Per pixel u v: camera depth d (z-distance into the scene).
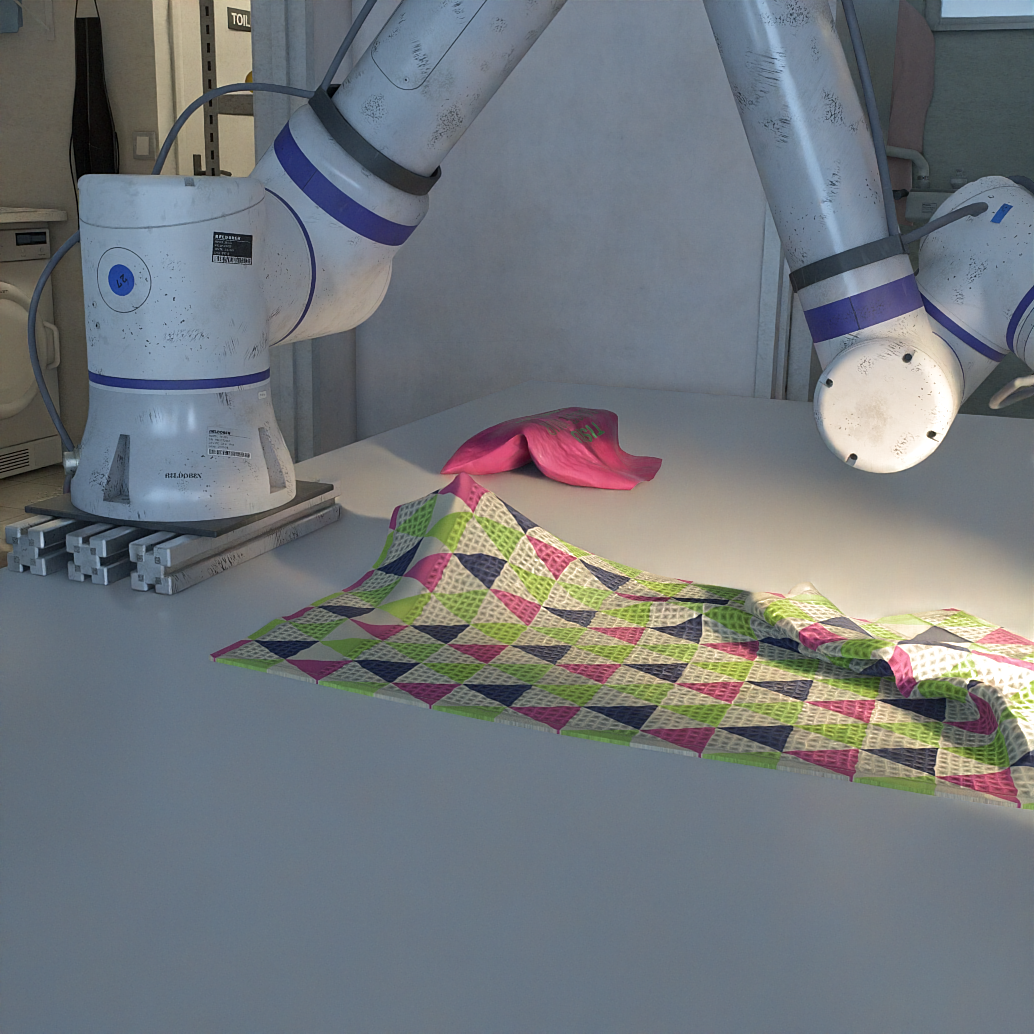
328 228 1.310
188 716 0.896
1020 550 1.329
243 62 4.932
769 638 1.043
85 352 4.841
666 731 0.879
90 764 0.823
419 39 1.247
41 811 0.764
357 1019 0.584
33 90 4.683
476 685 0.950
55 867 0.704
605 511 1.449
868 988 0.613
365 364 2.767
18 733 0.866
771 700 0.934
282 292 1.261
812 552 1.308
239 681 0.958
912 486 1.590
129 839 0.734
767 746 0.859
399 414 2.763
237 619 1.087
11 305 4.592
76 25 4.510
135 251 1.157
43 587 1.158
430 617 1.082
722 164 2.415
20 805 0.770
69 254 4.775
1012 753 0.836
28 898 0.675
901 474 1.652
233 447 1.211
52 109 4.671
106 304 1.180
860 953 0.640
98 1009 0.588
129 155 4.597
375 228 1.321
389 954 0.632
